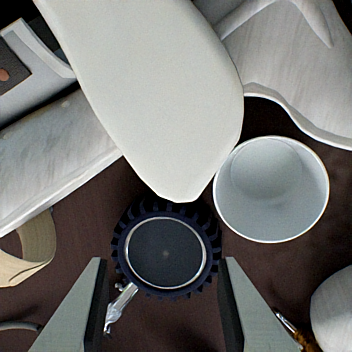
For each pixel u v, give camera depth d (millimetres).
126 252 364
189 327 413
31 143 296
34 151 294
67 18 256
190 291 365
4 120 315
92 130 289
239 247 383
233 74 247
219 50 245
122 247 360
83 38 257
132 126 262
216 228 358
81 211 391
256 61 271
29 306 428
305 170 342
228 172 350
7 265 315
